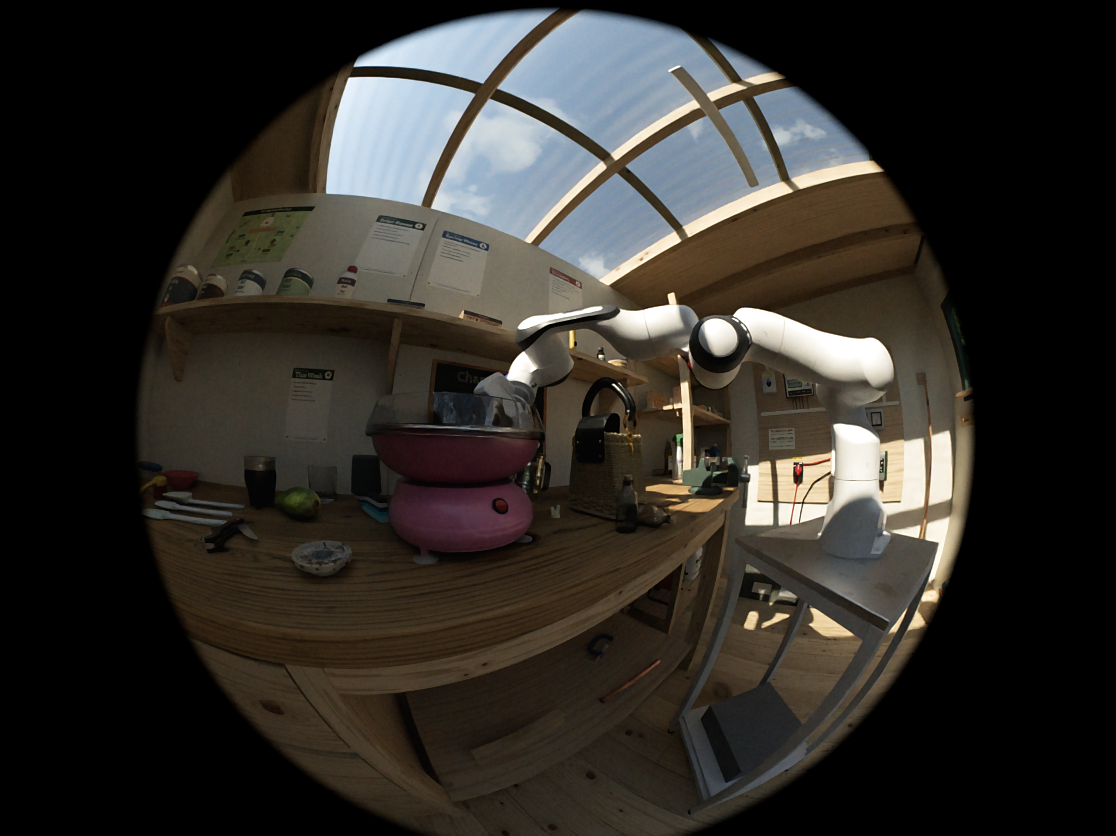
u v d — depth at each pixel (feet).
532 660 2.308
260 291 0.845
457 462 0.859
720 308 4.894
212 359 0.635
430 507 0.837
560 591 0.717
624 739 1.216
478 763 0.669
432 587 0.654
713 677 1.864
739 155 1.007
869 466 0.575
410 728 1.062
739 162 1.110
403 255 2.025
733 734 0.565
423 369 2.257
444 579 0.722
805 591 0.624
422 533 0.799
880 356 0.413
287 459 1.349
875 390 0.488
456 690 1.602
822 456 3.232
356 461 1.294
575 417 3.483
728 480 2.073
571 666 2.201
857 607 0.261
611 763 0.881
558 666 2.205
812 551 0.841
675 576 3.200
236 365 0.901
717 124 0.719
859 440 0.649
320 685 0.230
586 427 1.770
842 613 0.330
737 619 3.010
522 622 0.620
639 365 4.615
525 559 0.966
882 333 1.607
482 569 0.841
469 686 1.710
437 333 1.978
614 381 1.772
